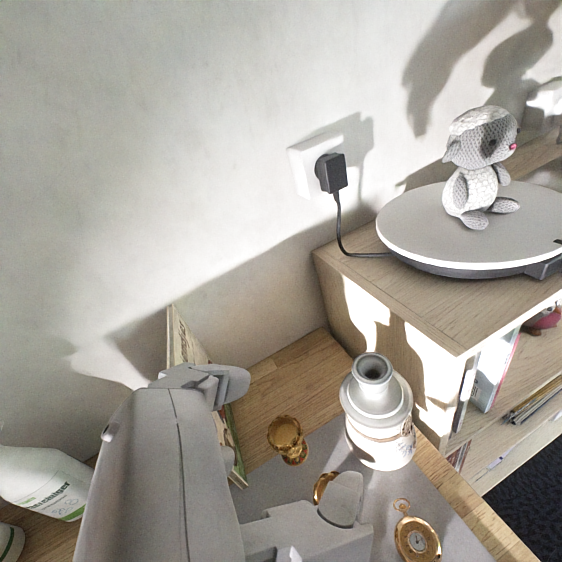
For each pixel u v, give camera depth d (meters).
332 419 0.485
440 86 0.480
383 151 0.496
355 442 0.378
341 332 0.603
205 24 0.319
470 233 0.383
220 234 0.447
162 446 0.086
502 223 0.382
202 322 0.514
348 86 0.417
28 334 0.401
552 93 0.535
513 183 0.450
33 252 0.356
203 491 0.079
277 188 0.449
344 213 0.526
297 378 0.564
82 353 0.448
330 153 0.409
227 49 0.338
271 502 0.417
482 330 0.318
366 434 0.345
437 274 0.386
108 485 0.076
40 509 0.424
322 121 0.426
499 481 0.944
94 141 0.328
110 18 0.287
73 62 0.291
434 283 0.390
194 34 0.319
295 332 0.630
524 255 0.329
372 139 0.476
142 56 0.310
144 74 0.318
